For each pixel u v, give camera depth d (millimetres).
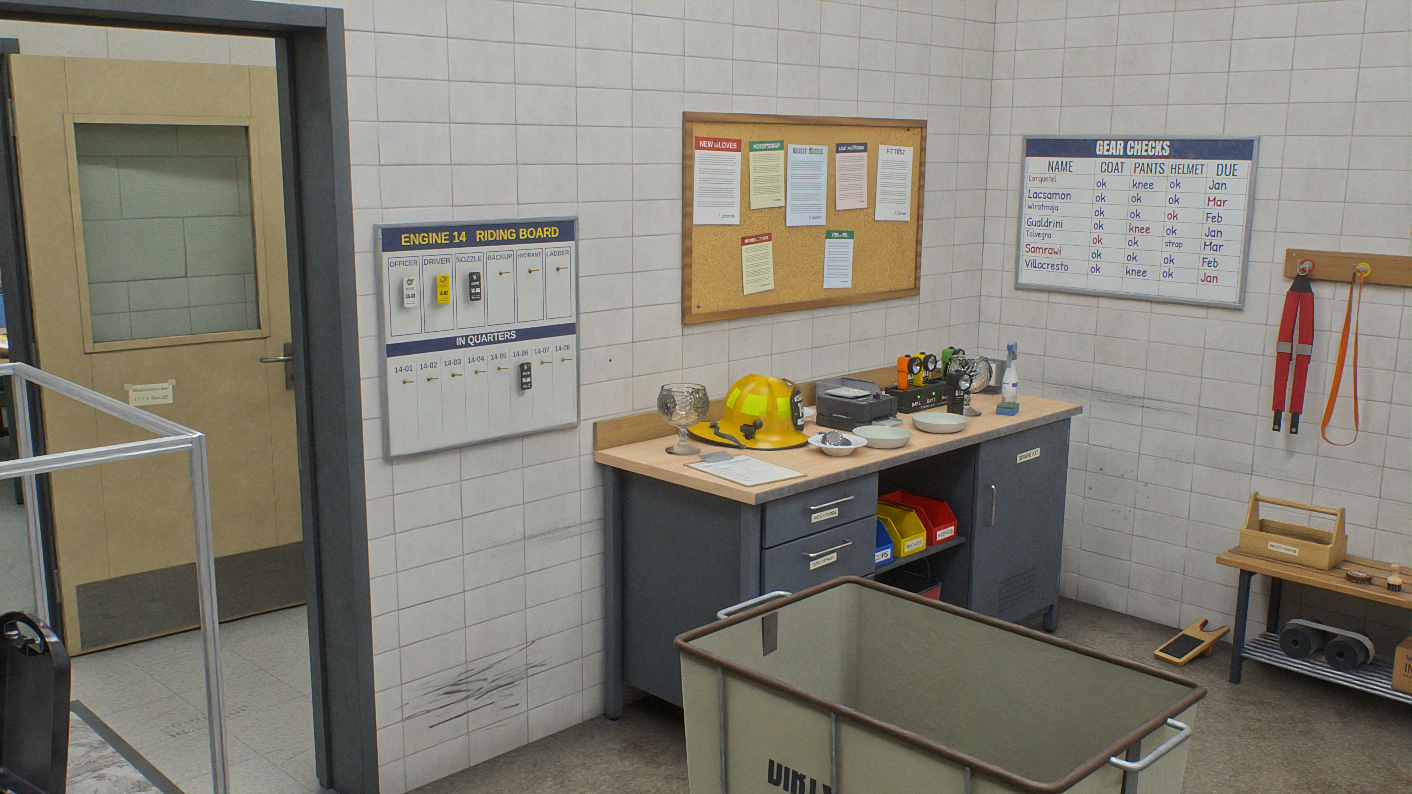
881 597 3076
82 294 4426
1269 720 4201
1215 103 4614
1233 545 4792
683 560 3853
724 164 4194
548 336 3777
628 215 3950
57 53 4338
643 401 4115
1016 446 4500
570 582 4008
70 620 4579
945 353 4769
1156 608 5048
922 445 4091
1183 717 2477
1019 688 2823
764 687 2554
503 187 3604
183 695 4308
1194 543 4899
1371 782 3795
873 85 4702
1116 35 4841
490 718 3861
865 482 3895
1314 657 4430
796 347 4614
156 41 4562
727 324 4339
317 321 3380
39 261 4326
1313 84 4370
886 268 4903
